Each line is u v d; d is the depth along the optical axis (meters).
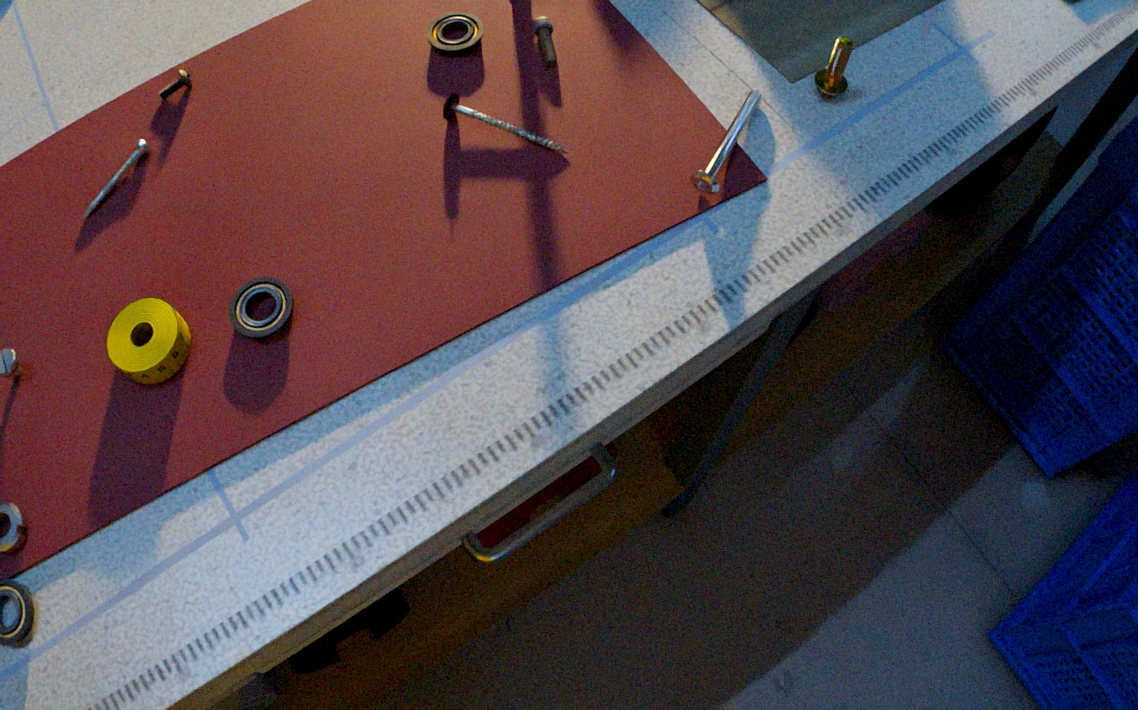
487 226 0.423
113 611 0.351
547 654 1.095
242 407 0.388
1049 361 1.026
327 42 0.480
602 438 0.413
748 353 0.629
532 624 1.112
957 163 0.440
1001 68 0.471
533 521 0.459
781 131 0.448
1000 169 1.038
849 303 1.088
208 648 0.345
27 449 0.381
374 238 0.422
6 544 0.353
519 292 0.408
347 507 0.371
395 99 0.459
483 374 0.395
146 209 0.436
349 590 0.356
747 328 0.419
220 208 0.434
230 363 0.397
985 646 1.070
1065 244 0.900
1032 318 1.029
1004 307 1.060
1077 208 0.851
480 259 0.416
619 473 1.009
